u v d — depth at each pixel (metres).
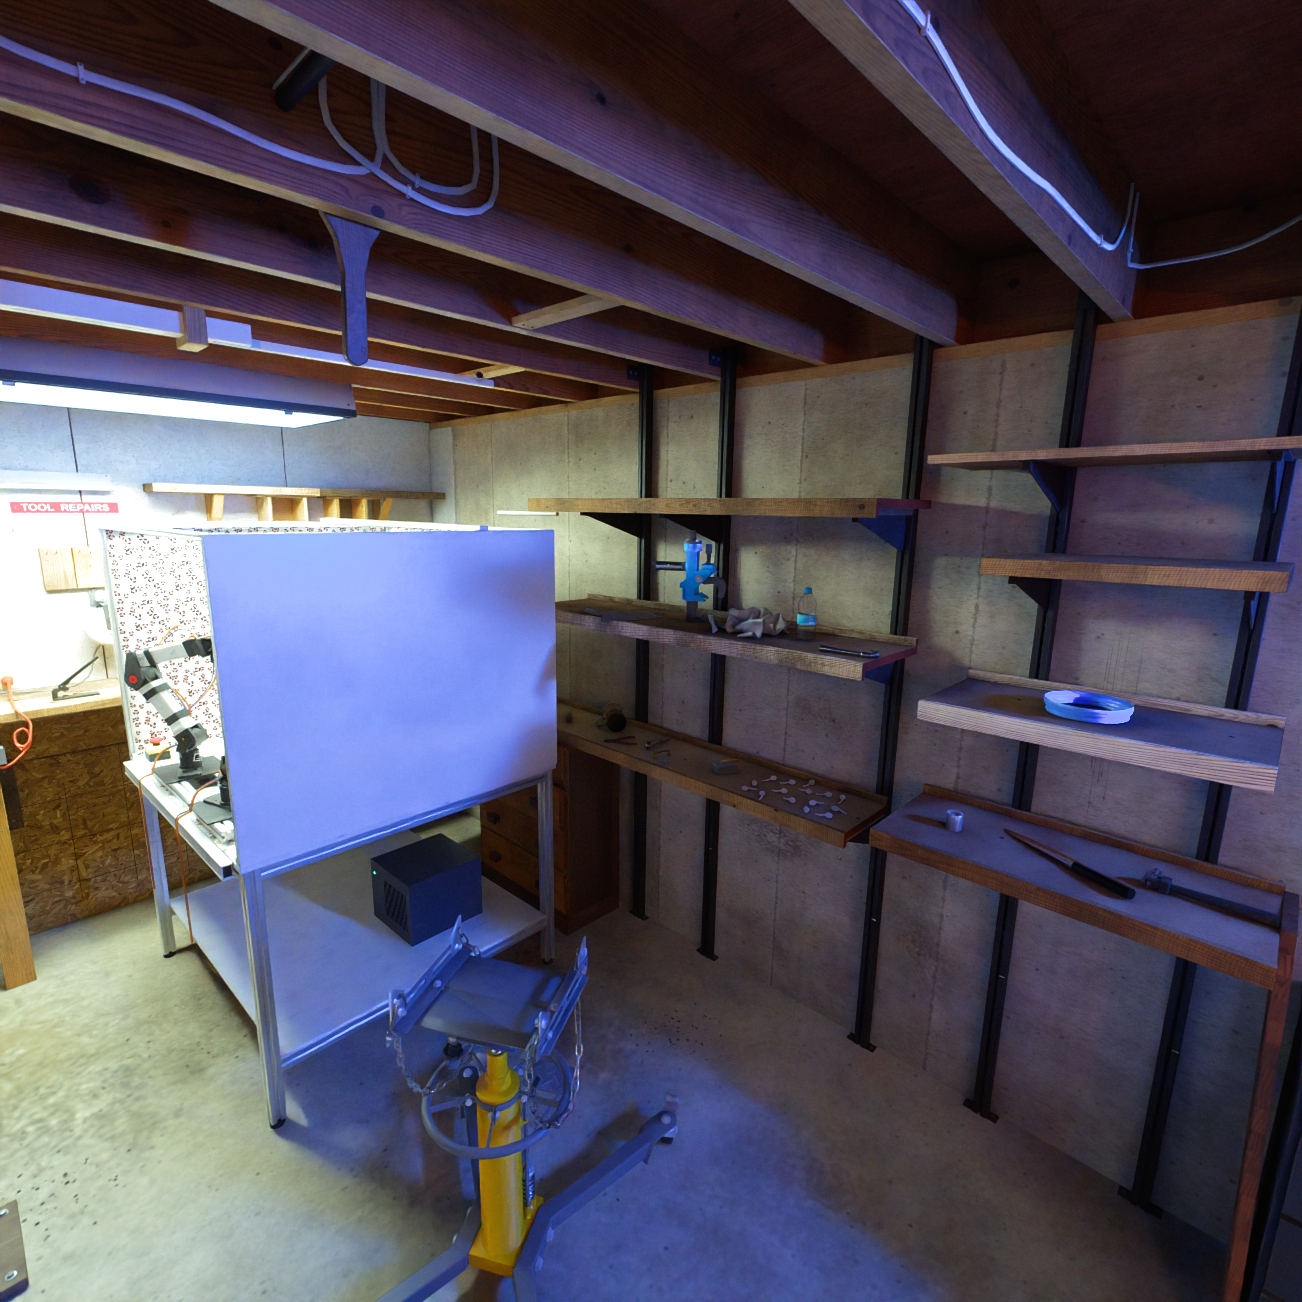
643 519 2.790
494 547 2.305
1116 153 1.341
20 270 1.426
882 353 2.178
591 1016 2.536
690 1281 1.669
